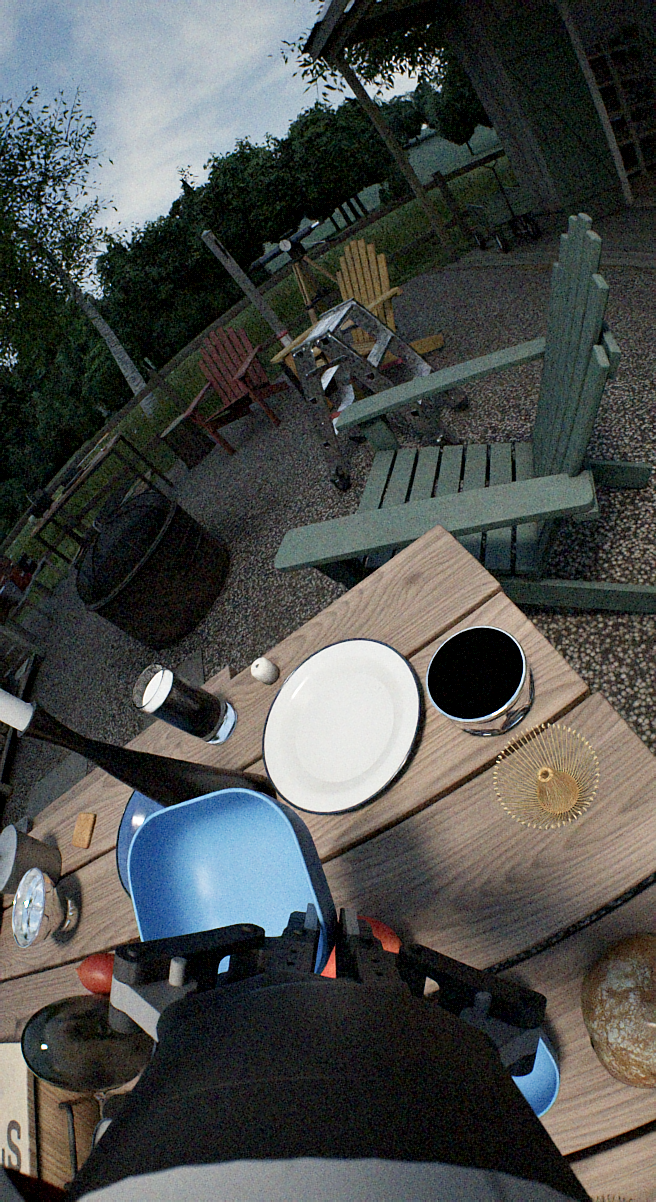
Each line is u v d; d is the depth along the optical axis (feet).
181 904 0.612
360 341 9.226
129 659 8.312
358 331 9.082
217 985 0.351
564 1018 0.635
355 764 1.355
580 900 0.788
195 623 7.420
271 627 6.207
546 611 3.956
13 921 1.441
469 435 6.304
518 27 5.510
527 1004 0.273
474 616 1.451
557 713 1.115
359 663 1.572
